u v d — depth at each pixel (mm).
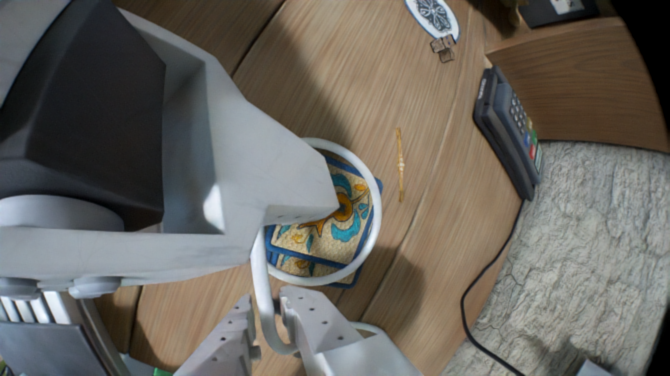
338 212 175
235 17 137
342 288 192
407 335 232
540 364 146
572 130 158
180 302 169
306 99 162
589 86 83
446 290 234
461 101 194
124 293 157
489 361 227
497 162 223
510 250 272
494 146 204
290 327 89
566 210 183
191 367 57
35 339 99
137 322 164
